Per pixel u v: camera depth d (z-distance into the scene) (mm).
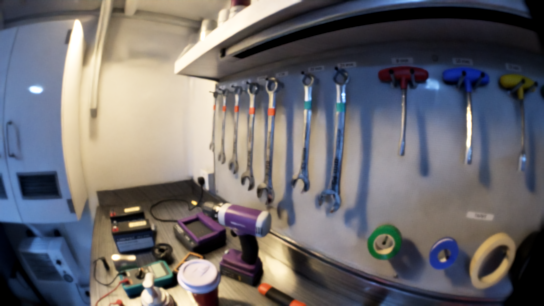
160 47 841
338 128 328
